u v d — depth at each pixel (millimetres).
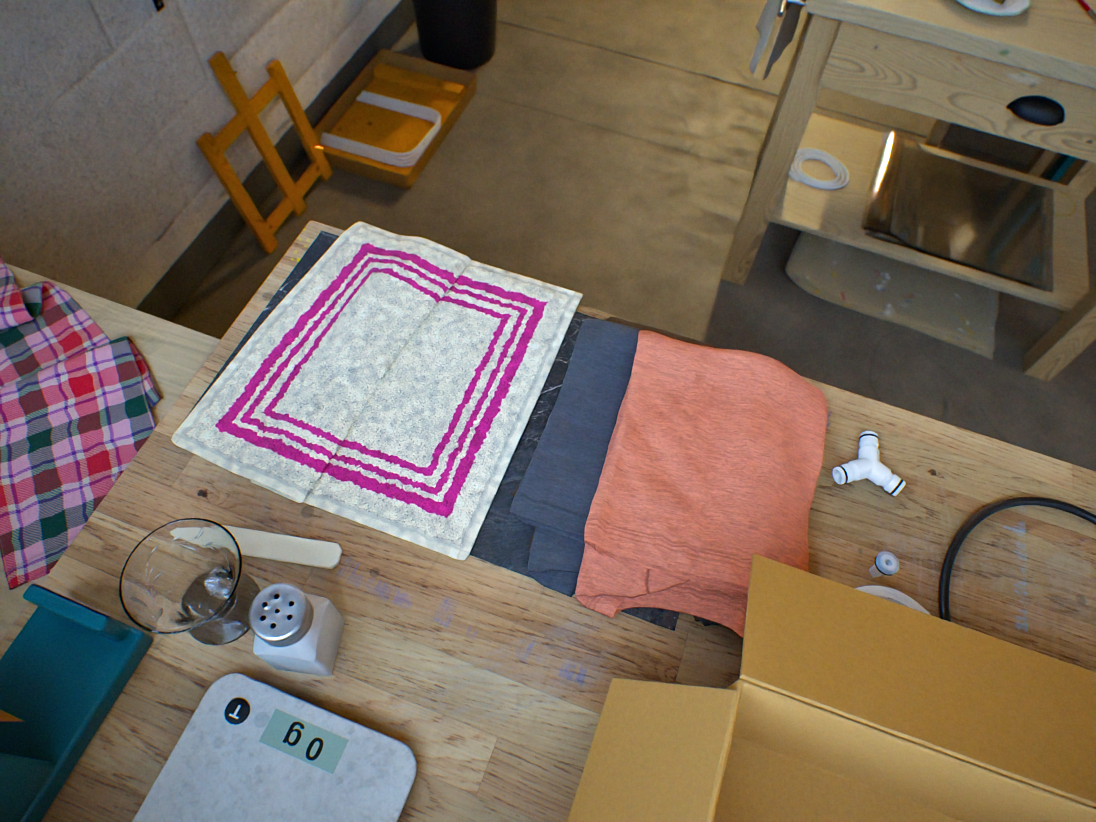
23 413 701
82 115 1379
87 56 1348
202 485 630
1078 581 625
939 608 603
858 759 476
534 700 555
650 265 1982
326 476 635
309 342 706
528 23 2533
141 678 547
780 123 1534
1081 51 1226
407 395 681
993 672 462
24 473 669
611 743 470
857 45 1329
